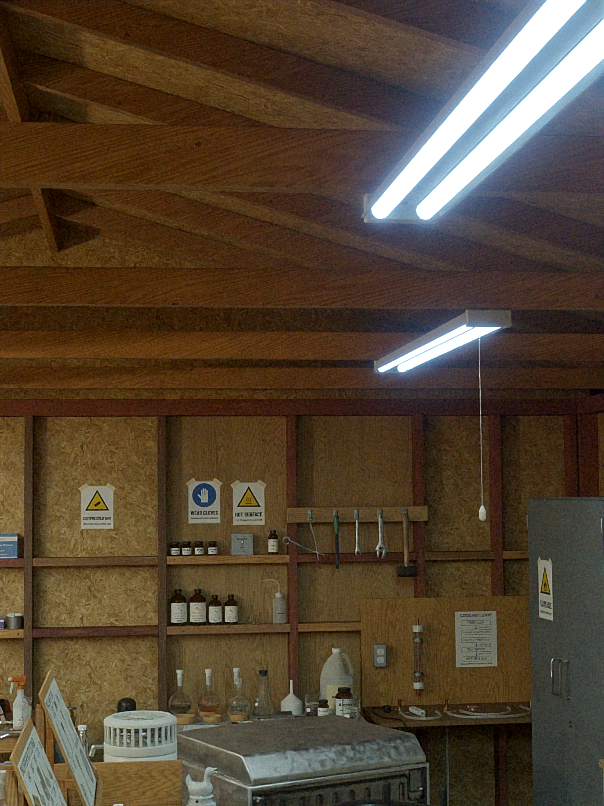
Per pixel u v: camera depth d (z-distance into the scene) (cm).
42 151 191.2
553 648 535.0
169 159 193.5
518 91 142.5
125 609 618.6
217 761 463.2
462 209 392.4
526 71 135.8
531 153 200.5
